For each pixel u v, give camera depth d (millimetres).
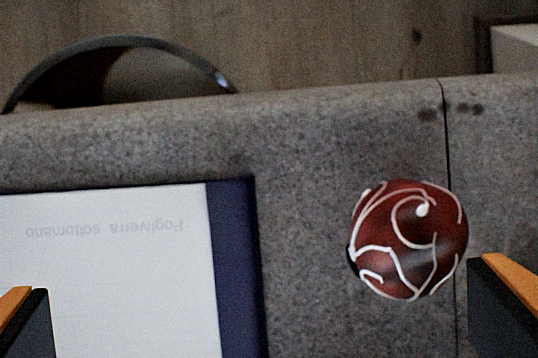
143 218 430
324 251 434
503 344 104
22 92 1439
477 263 118
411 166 425
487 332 112
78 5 1421
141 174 433
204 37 1419
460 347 439
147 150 431
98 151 432
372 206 395
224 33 1416
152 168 432
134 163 432
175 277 434
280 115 426
